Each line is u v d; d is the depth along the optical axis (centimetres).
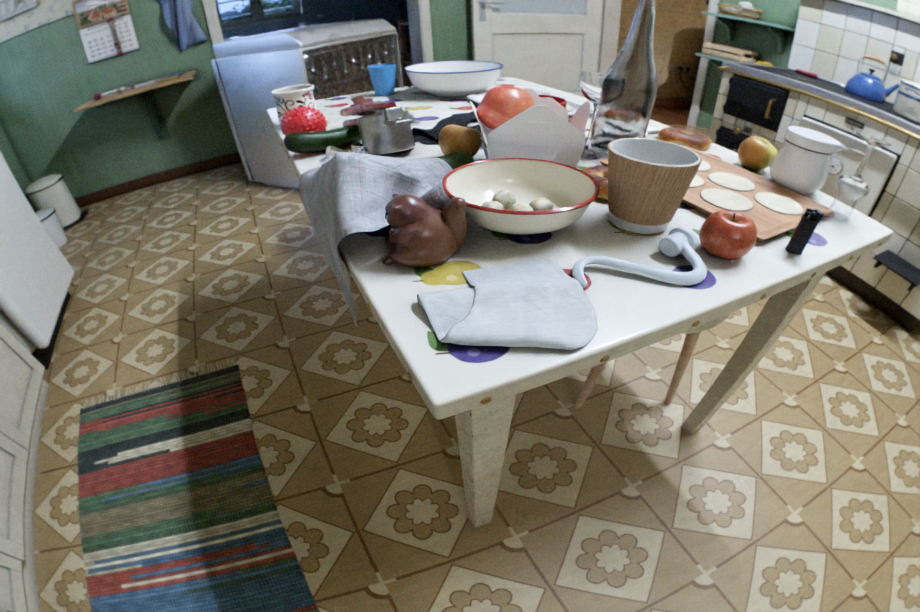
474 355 36.9
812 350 127.9
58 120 202.0
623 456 104.6
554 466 103.8
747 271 44.9
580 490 98.2
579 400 114.1
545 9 258.5
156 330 147.4
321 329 145.2
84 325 151.1
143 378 129.2
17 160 202.5
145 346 141.0
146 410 118.6
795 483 92.5
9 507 75.8
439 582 82.0
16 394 101.1
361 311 151.5
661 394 119.1
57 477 98.1
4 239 111.7
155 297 163.1
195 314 153.7
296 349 138.3
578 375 126.3
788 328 136.7
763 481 94.4
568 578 81.2
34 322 120.1
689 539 85.3
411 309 41.7
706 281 43.7
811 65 156.0
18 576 63.0
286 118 76.5
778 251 48.1
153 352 138.5
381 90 111.8
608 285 43.6
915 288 120.9
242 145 221.2
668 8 294.2
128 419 115.7
